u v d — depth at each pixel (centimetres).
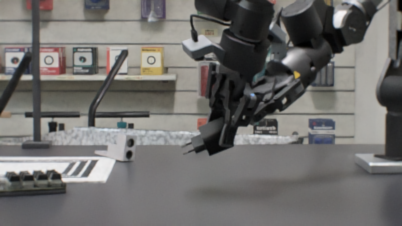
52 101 420.9
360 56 418.9
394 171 173.5
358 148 212.6
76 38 418.7
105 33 418.3
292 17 159.7
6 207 139.6
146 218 131.2
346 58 417.2
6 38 419.3
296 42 162.1
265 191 153.9
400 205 141.1
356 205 141.2
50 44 420.1
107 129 371.6
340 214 134.1
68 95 420.6
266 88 156.0
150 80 419.5
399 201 144.6
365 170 177.8
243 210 137.2
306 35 160.8
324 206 140.3
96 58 410.0
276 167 181.9
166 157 197.0
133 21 418.7
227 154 201.9
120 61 369.8
